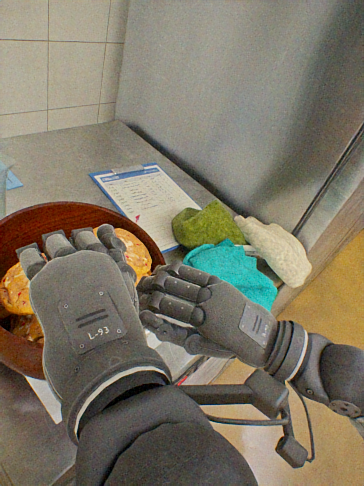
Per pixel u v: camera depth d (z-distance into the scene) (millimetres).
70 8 945
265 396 214
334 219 822
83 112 1194
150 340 612
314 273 1734
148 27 984
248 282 696
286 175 855
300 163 820
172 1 901
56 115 1125
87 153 978
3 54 899
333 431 1551
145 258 541
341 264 2481
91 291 235
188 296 354
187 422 164
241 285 694
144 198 894
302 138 795
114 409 174
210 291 358
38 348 392
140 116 1136
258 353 355
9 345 400
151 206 878
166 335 340
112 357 186
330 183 801
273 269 810
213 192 1037
